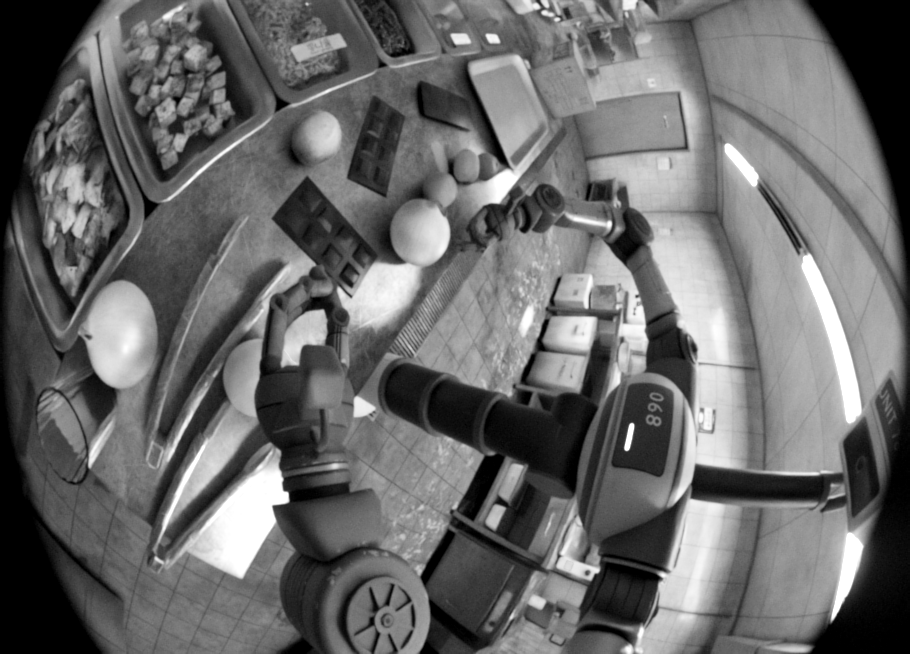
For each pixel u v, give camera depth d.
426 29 0.344
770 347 1.310
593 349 2.741
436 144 0.397
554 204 0.394
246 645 0.569
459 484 1.892
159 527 0.109
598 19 1.660
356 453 1.236
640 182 3.805
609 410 0.307
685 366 0.307
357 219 0.310
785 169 0.707
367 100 0.293
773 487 0.143
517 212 0.390
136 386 0.123
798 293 0.807
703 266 2.695
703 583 0.877
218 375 0.198
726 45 0.814
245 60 0.156
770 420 1.125
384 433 1.365
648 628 0.916
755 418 1.330
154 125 0.112
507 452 0.439
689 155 2.857
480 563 1.496
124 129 0.069
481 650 1.058
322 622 0.057
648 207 4.003
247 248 0.215
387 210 0.342
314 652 0.750
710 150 2.515
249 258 0.218
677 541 0.184
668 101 2.564
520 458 0.422
